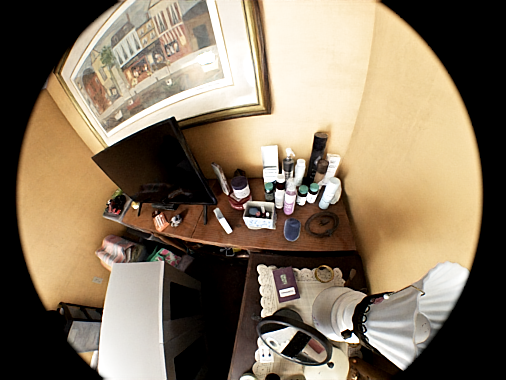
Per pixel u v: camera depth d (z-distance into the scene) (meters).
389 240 0.276
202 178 0.499
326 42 0.255
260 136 0.604
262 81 0.385
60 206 0.566
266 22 0.243
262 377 0.199
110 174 0.556
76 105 0.433
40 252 0.354
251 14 0.214
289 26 0.242
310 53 0.299
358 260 0.379
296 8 0.191
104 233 0.985
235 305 0.920
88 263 0.756
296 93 0.423
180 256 1.265
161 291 0.446
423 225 0.167
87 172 0.813
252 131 0.590
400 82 0.173
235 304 0.926
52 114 0.395
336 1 0.142
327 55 0.288
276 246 0.496
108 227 1.039
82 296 0.600
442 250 0.111
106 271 0.928
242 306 0.367
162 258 1.080
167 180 0.528
